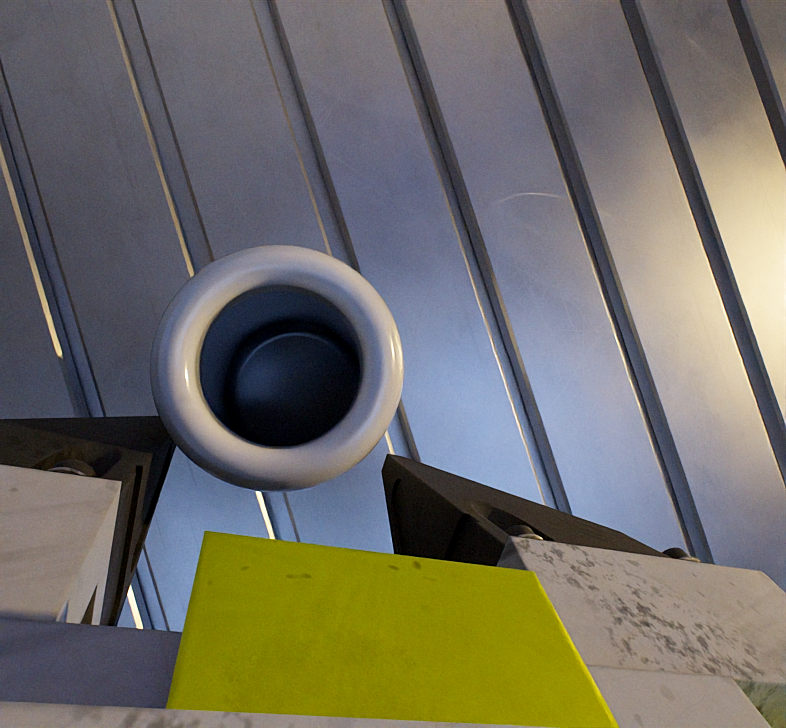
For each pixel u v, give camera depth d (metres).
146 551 0.225
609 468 0.256
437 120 0.263
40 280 0.229
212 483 0.230
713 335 0.270
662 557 0.081
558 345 0.258
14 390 0.222
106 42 0.239
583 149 0.268
